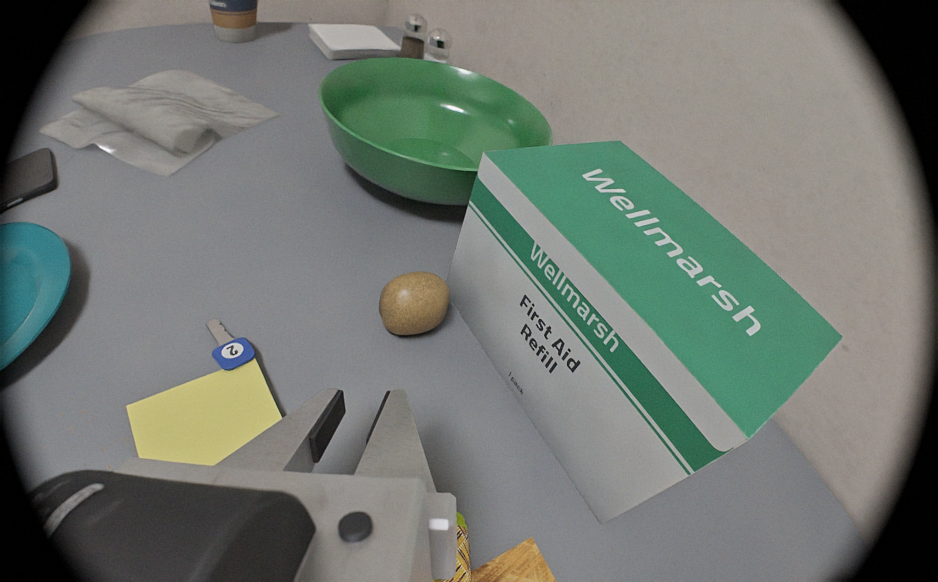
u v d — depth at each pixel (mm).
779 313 212
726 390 166
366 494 80
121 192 328
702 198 354
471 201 272
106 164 346
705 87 327
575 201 235
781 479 290
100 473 58
